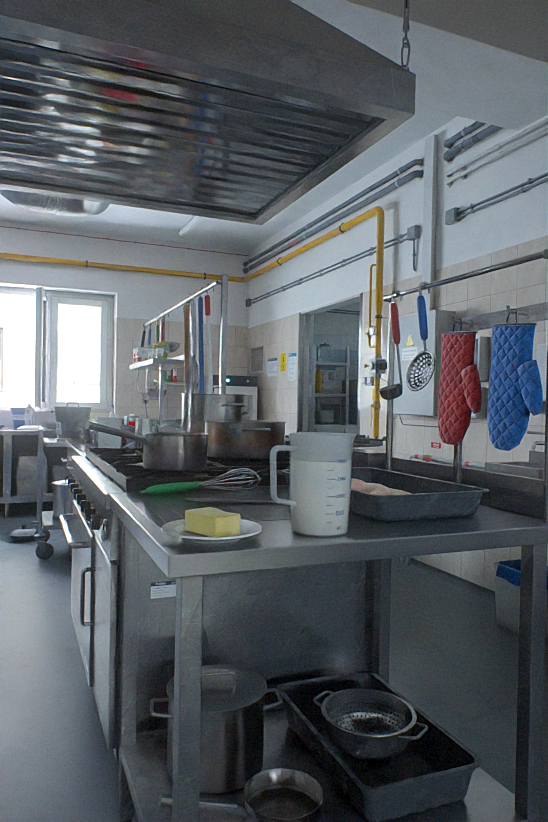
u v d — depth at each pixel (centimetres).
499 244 371.3
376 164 492.8
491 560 373.6
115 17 162.3
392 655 282.4
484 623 326.8
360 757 149.7
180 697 105.1
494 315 151.7
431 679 258.3
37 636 296.7
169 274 734.2
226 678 158.9
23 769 189.9
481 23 272.2
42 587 374.4
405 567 437.7
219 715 142.6
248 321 780.6
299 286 638.4
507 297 364.1
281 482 189.6
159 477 191.0
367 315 511.3
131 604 162.8
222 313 317.8
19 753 198.4
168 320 742.0
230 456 230.5
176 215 637.7
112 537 167.9
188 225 656.1
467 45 274.9
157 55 168.0
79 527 244.9
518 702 139.2
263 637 185.6
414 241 449.2
